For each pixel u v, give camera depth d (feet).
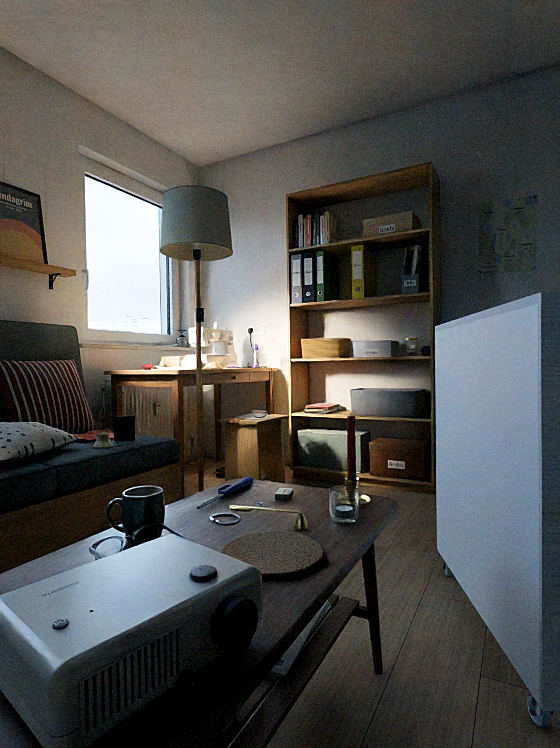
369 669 3.562
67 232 8.387
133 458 5.975
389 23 6.956
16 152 7.541
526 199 8.218
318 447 9.371
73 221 8.501
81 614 1.429
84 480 5.302
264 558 2.434
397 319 9.331
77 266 8.574
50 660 1.213
